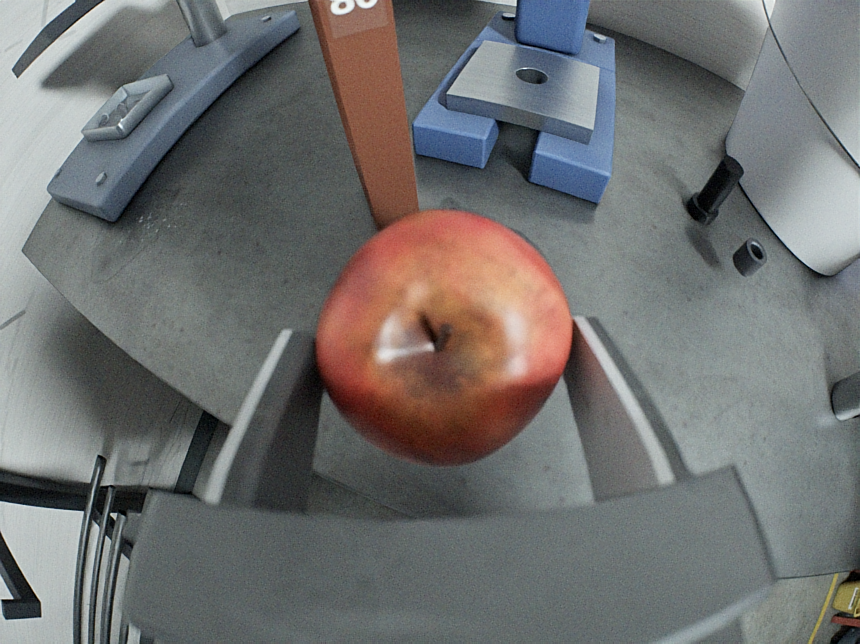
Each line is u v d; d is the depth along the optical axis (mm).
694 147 286
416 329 84
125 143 295
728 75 355
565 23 259
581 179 242
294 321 235
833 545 124
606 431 77
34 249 312
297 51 392
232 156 309
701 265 234
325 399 215
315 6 143
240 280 251
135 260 271
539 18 265
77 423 521
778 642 514
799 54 118
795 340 203
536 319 80
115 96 335
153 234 280
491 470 194
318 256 253
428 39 374
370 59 117
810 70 115
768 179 222
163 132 307
